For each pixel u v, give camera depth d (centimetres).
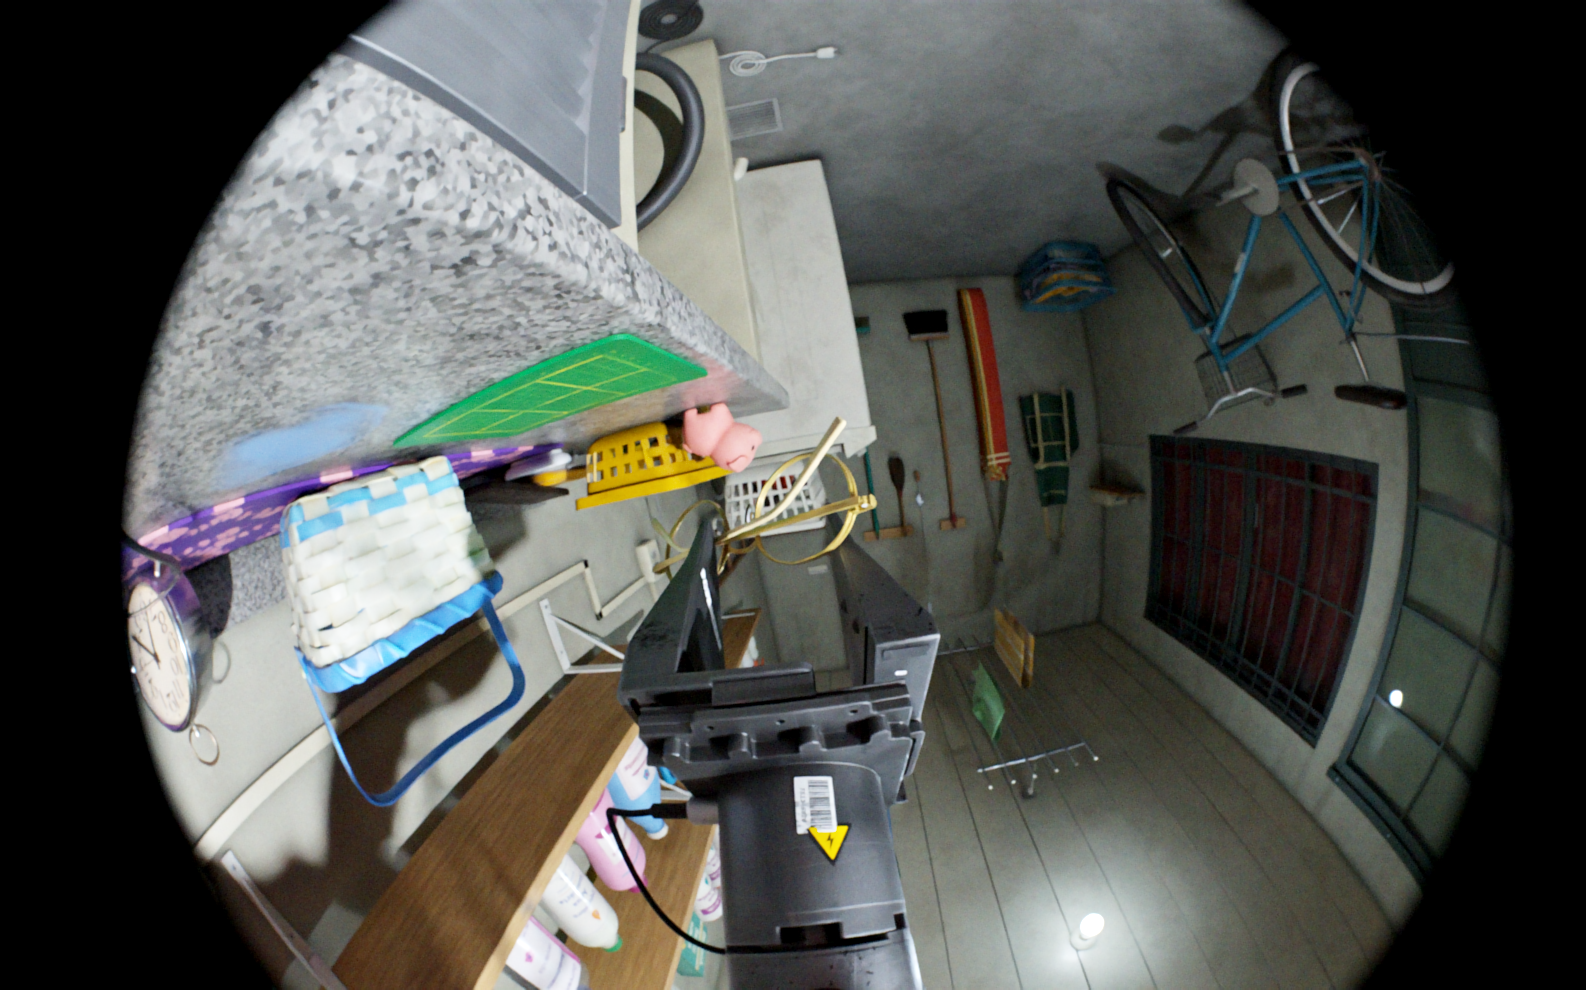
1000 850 126.9
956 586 268.6
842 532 15.6
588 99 9.2
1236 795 99.6
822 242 102.3
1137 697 184.2
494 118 5.0
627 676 12.0
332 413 8.6
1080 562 261.2
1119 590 241.8
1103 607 264.8
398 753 32.4
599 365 18.3
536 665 66.1
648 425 48.9
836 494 256.8
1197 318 89.3
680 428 52.6
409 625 18.5
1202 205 57.2
